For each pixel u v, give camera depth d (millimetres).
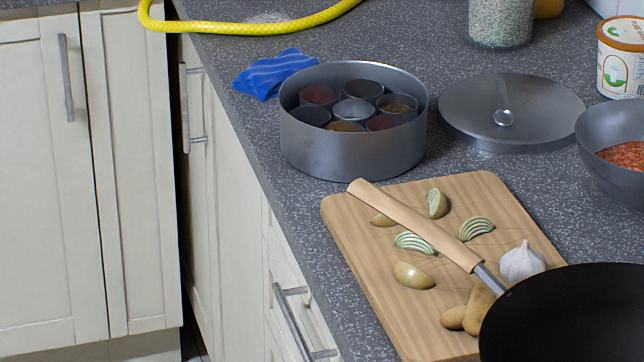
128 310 2649
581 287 1343
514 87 1899
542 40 2069
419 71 1981
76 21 2304
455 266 1544
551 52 2036
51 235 2513
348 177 1717
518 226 1613
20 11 2267
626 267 1344
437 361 1406
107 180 2480
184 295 3036
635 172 1599
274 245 1878
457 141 1814
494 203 1654
